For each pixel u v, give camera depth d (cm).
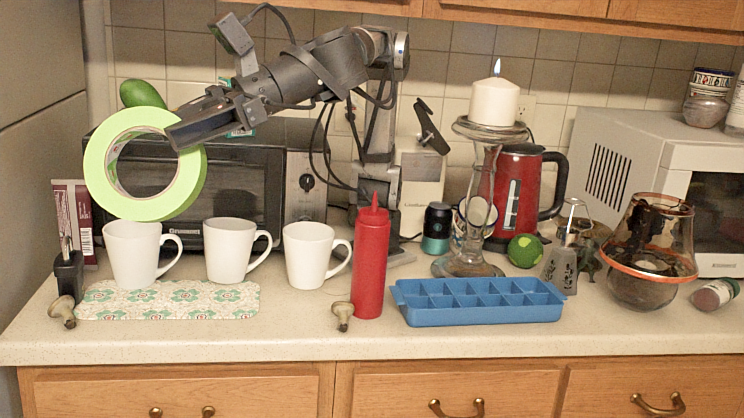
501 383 93.0
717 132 118.0
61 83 108.0
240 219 101.5
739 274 115.1
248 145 100.4
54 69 104.4
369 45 73.9
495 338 89.6
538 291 102.3
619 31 109.3
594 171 128.6
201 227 102.8
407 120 139.8
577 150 136.2
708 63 146.6
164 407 85.0
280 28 128.0
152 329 83.5
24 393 83.0
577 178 135.8
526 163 116.9
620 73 143.9
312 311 92.1
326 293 98.1
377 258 87.5
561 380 97.4
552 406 99.1
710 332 96.7
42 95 99.4
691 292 110.9
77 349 79.2
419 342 87.4
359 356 86.5
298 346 84.3
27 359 78.5
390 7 101.5
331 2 99.7
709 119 118.4
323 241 95.0
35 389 80.8
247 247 96.3
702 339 95.7
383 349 86.8
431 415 93.1
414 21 131.9
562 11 104.3
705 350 96.6
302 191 103.4
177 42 125.8
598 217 126.6
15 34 88.5
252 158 99.9
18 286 92.2
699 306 103.5
